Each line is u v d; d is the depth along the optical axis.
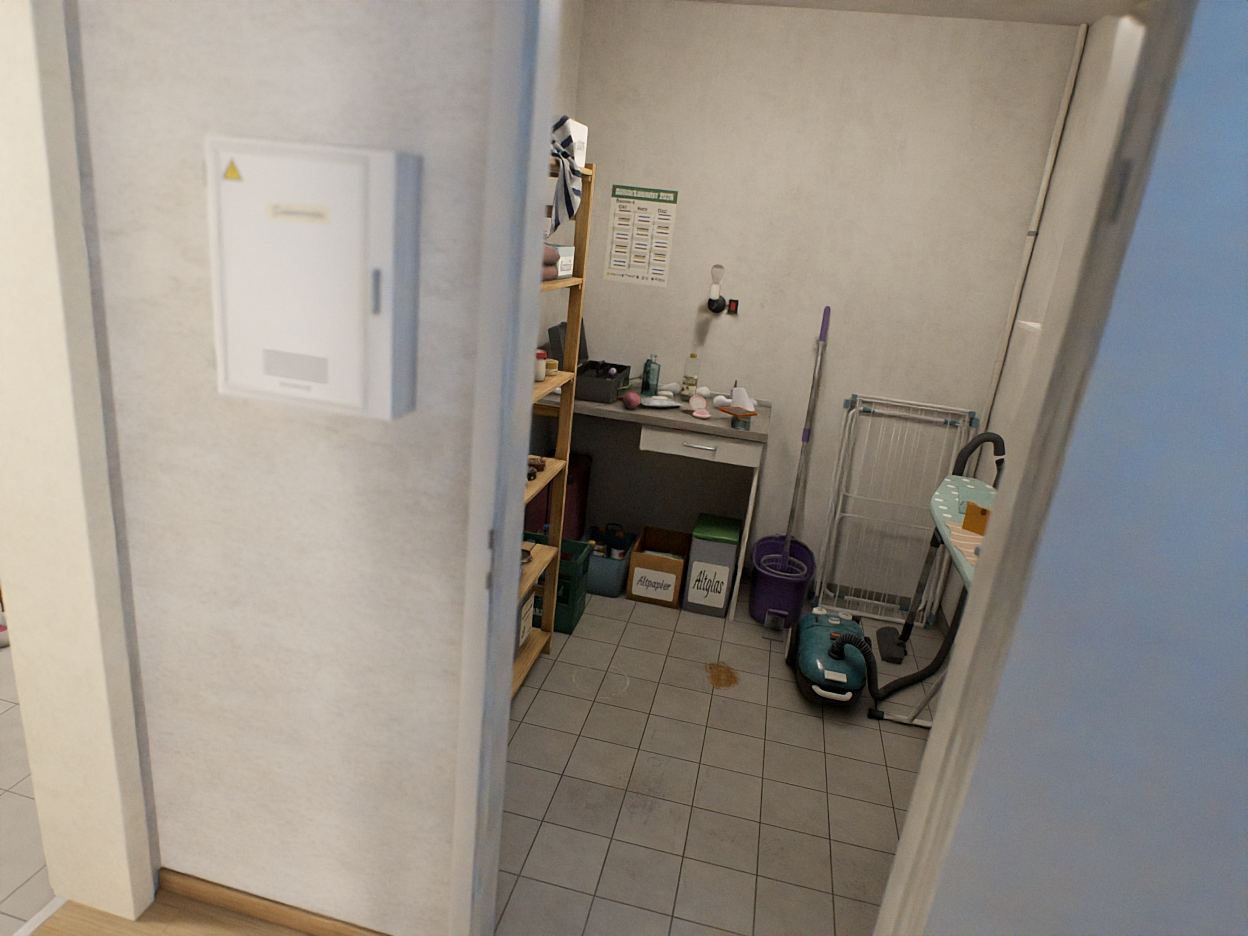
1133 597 1.109
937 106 3.136
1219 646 1.087
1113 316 1.027
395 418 1.295
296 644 1.576
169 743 1.738
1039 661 1.176
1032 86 3.045
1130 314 1.020
